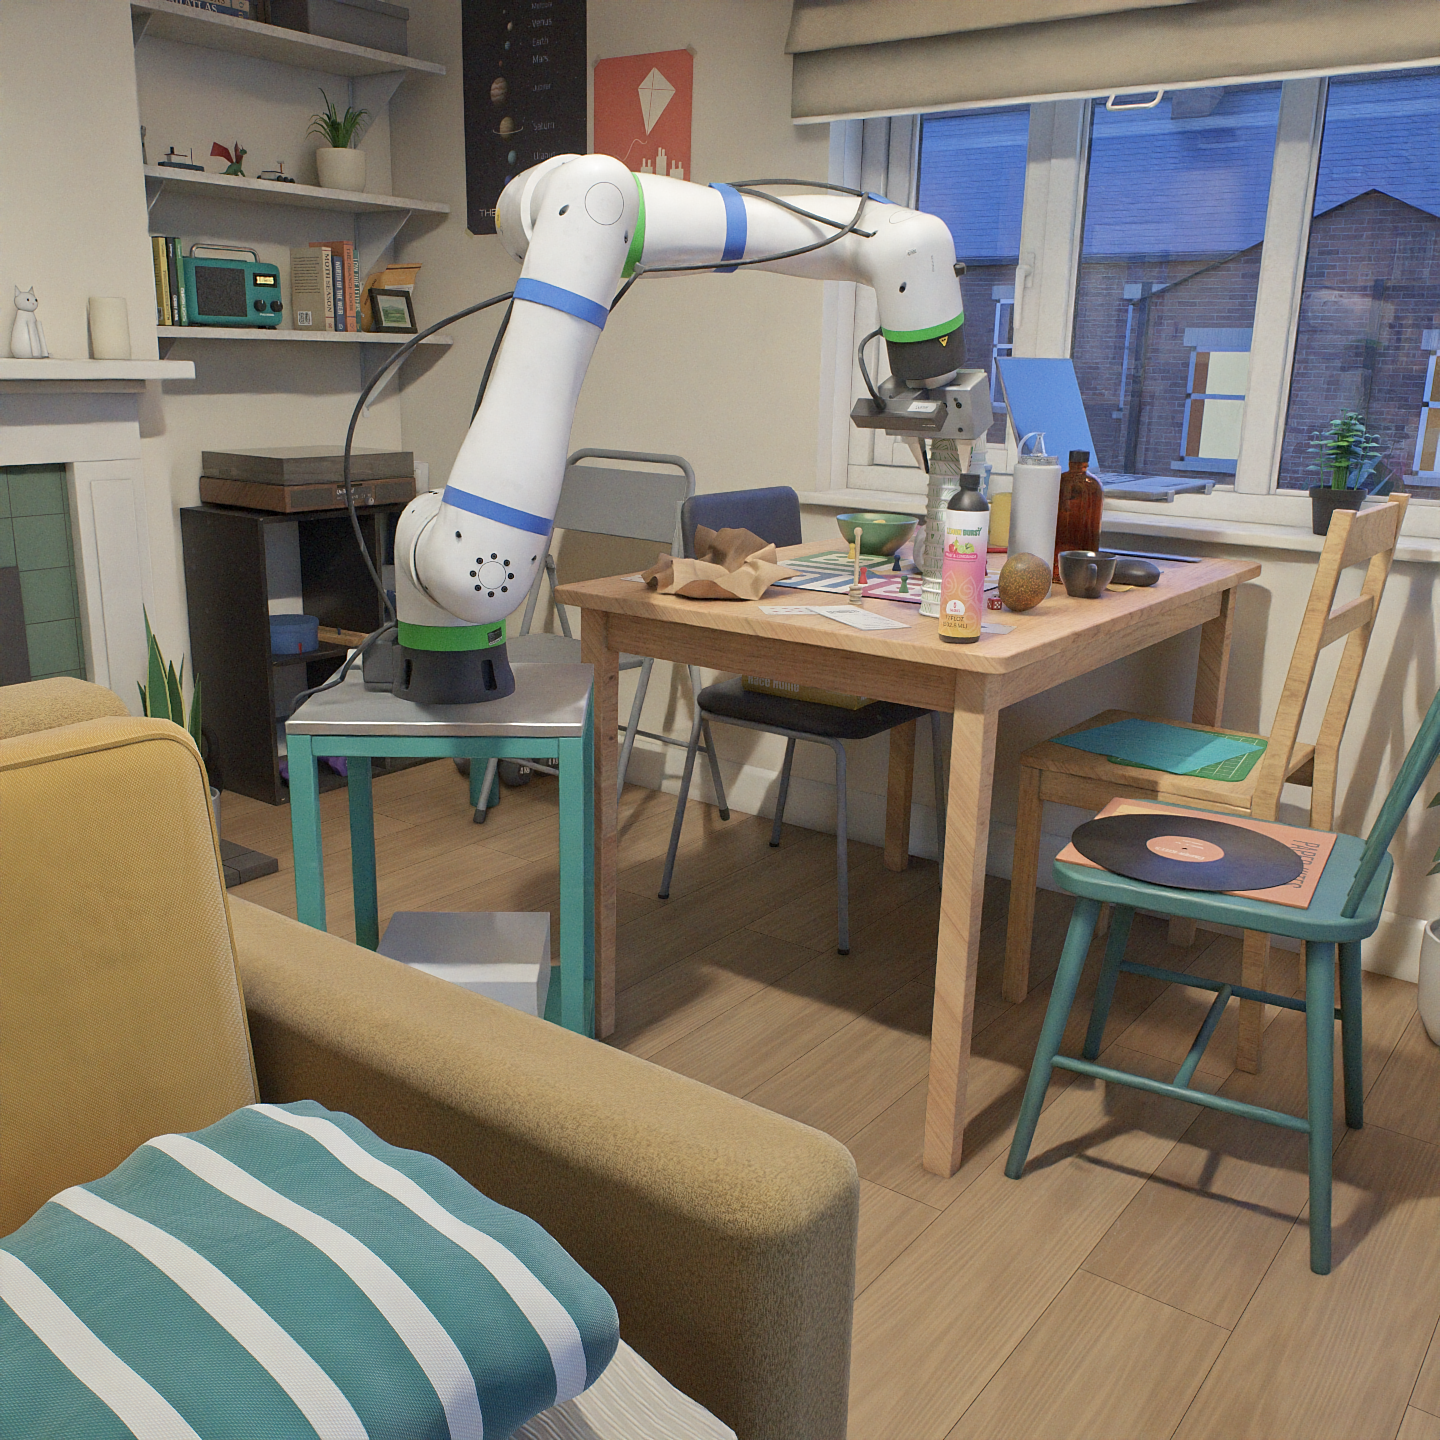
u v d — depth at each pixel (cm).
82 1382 64.8
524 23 337.5
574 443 354.9
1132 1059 226.1
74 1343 67.3
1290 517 267.0
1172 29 242.7
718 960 259.6
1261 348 264.0
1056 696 289.4
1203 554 265.4
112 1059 99.9
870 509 302.7
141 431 294.1
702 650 201.1
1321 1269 173.2
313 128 353.3
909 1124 205.5
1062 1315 165.1
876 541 246.8
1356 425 250.4
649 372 336.1
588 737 194.4
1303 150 253.0
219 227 337.2
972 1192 189.0
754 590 203.6
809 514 316.8
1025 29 258.0
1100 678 282.8
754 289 313.6
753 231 172.1
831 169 297.5
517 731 162.4
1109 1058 226.3
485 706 169.7
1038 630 185.0
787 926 275.7
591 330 150.2
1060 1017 186.2
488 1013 107.4
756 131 305.2
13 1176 94.6
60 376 259.1
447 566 150.8
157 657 277.6
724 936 270.4
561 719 164.5
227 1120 86.3
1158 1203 187.5
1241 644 264.5
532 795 353.3
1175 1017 241.0
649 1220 89.8
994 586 218.1
